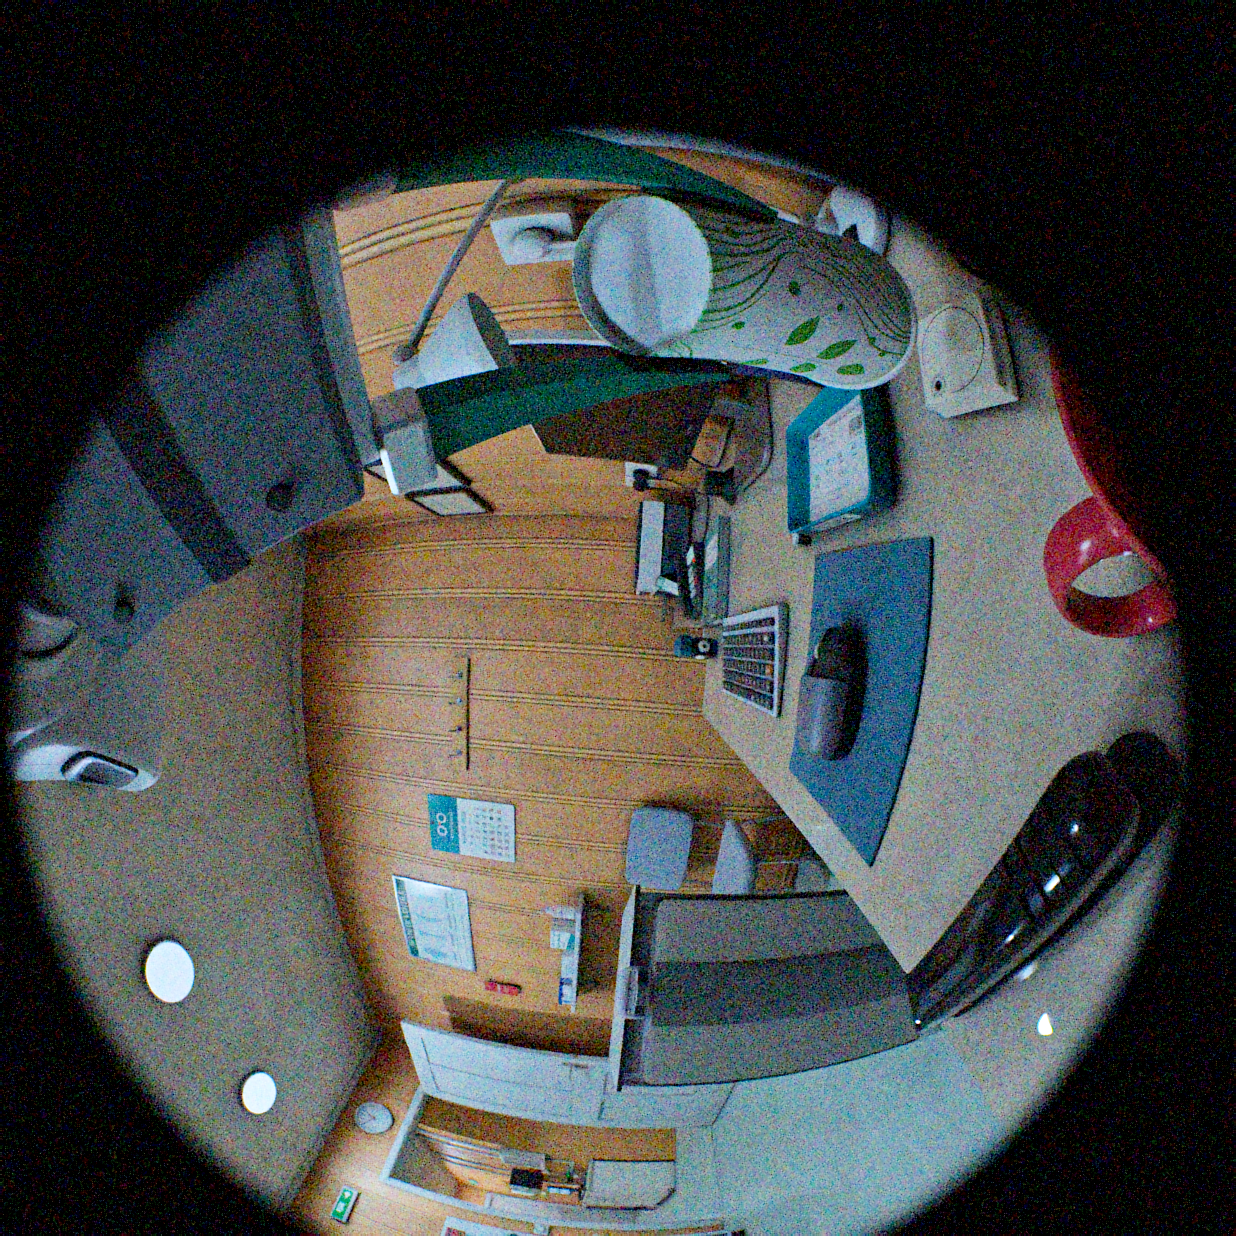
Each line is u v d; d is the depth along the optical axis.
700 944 0.637
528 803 1.898
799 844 1.849
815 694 0.290
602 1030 2.196
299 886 1.849
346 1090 1.742
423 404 0.072
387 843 2.004
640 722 1.794
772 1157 1.038
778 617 0.448
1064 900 0.051
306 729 1.913
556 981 2.117
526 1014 2.204
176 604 0.058
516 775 1.875
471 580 1.719
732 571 0.722
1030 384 0.062
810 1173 0.736
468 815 1.921
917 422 0.165
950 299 0.078
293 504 0.061
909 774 0.213
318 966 1.888
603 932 2.019
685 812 1.774
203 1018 0.864
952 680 0.175
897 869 0.209
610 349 0.344
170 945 0.815
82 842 0.509
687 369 0.086
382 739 1.888
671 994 0.576
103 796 0.641
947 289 0.074
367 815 1.984
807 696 0.302
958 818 0.160
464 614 1.749
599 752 1.830
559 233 0.209
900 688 0.227
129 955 0.595
